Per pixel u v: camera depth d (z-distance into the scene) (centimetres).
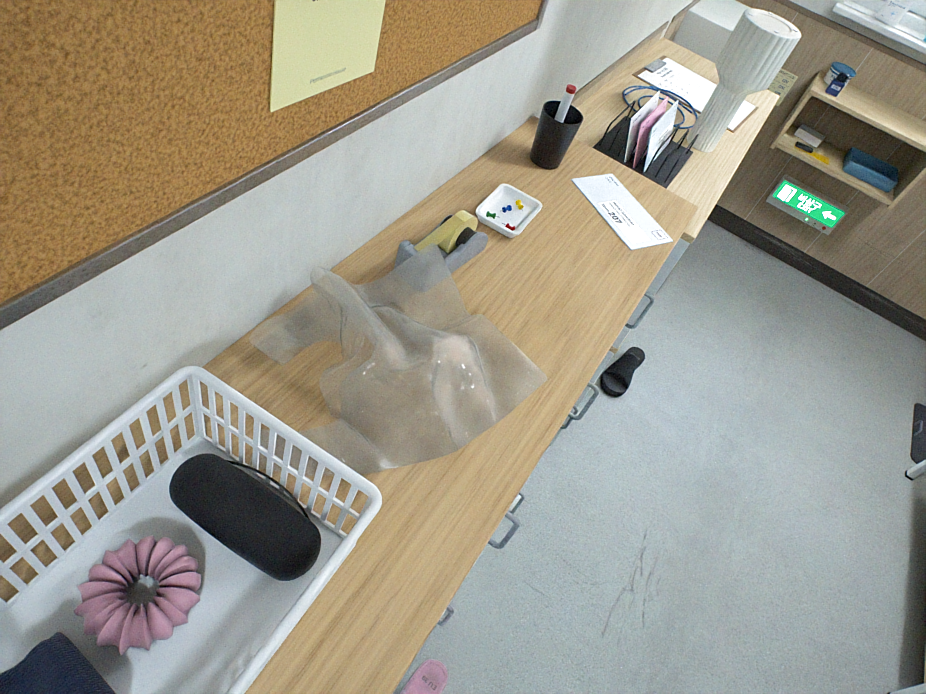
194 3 41.5
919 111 231.9
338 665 54.6
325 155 68.0
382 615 58.1
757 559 185.2
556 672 151.2
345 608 57.7
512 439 74.2
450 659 147.3
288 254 73.0
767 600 177.4
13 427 50.8
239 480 58.5
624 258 102.1
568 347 86.1
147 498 59.4
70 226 42.9
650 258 103.8
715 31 204.9
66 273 44.4
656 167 140.8
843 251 274.8
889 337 273.4
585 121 147.7
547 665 151.7
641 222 109.5
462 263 90.5
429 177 96.7
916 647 179.4
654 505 188.5
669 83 172.4
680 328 243.3
